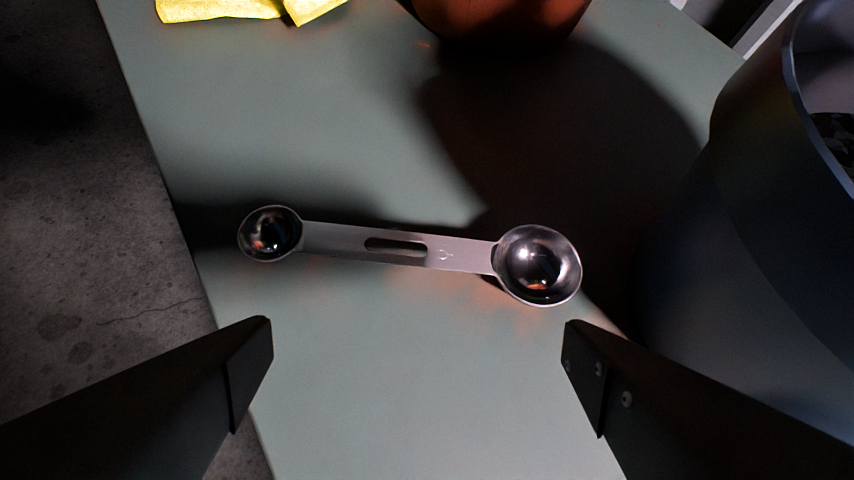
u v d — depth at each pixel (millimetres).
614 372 92
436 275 207
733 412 73
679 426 71
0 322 968
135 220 1124
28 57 1383
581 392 106
